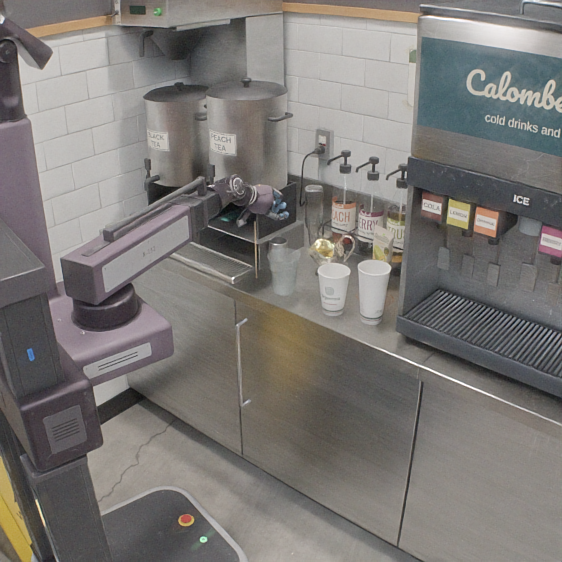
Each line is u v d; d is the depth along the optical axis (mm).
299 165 2662
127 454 2590
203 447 2632
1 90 1276
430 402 1697
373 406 1843
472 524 1749
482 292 1760
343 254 2022
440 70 1379
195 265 2122
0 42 1234
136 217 1477
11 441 1581
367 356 1749
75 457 1261
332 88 2414
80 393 1213
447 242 1664
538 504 1570
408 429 1785
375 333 1778
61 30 2043
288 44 2469
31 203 1392
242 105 1921
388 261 1944
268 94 1935
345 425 1951
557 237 1350
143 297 2434
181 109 2189
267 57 2348
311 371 1963
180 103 2179
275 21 2319
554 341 1592
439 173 1480
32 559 1805
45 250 1455
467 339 1612
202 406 2440
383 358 1714
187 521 1951
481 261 1727
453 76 1364
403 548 1983
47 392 1186
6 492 1965
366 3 2180
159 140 2255
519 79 1268
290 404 2087
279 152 2040
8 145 1311
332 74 2390
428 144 1470
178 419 2788
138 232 1461
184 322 2313
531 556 1643
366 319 1813
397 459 1856
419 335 1693
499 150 1359
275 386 2104
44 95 2093
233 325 2132
